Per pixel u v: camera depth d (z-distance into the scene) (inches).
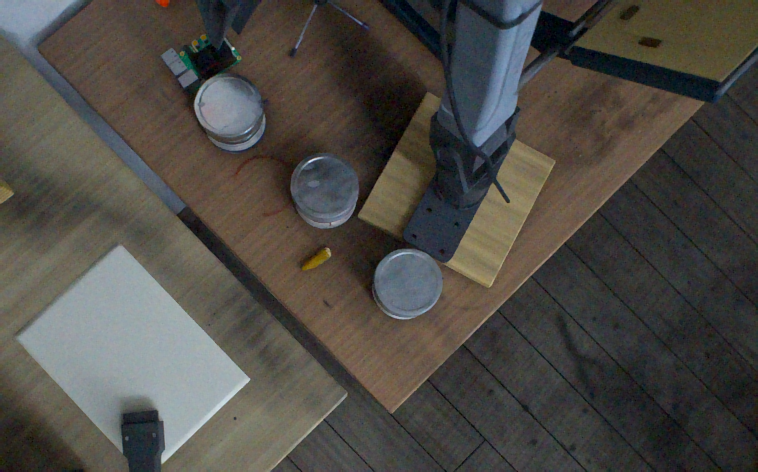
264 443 21.13
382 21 27.02
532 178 26.11
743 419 56.62
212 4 21.56
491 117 18.50
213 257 21.69
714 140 59.24
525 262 26.25
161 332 21.32
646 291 57.37
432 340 25.73
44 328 21.15
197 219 56.04
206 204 25.84
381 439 54.88
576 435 55.74
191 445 21.01
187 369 21.24
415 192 25.81
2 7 24.15
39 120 21.86
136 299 21.39
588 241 57.58
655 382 56.56
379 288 23.79
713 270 57.91
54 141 21.82
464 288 26.01
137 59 26.33
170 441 20.98
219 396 21.20
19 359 21.01
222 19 22.29
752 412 56.72
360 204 26.16
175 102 26.22
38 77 22.02
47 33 26.96
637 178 58.43
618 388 56.35
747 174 59.16
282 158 26.19
